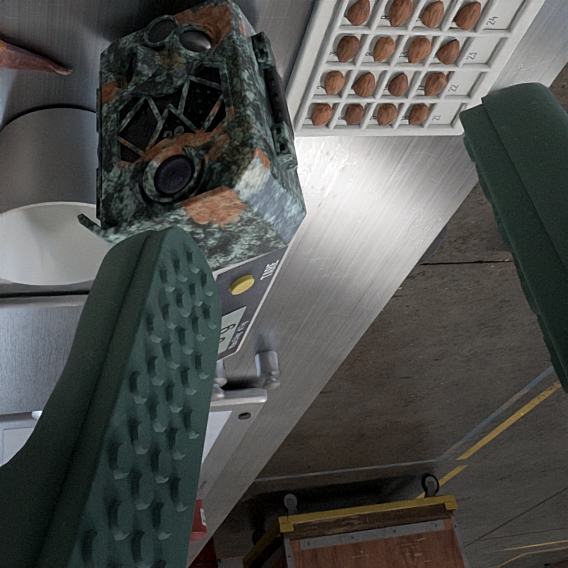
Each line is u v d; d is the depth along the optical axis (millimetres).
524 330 3492
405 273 721
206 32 401
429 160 582
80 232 500
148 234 101
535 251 64
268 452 1080
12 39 424
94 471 66
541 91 86
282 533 4753
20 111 469
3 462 874
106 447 68
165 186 345
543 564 9788
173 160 350
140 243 98
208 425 887
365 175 584
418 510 4975
